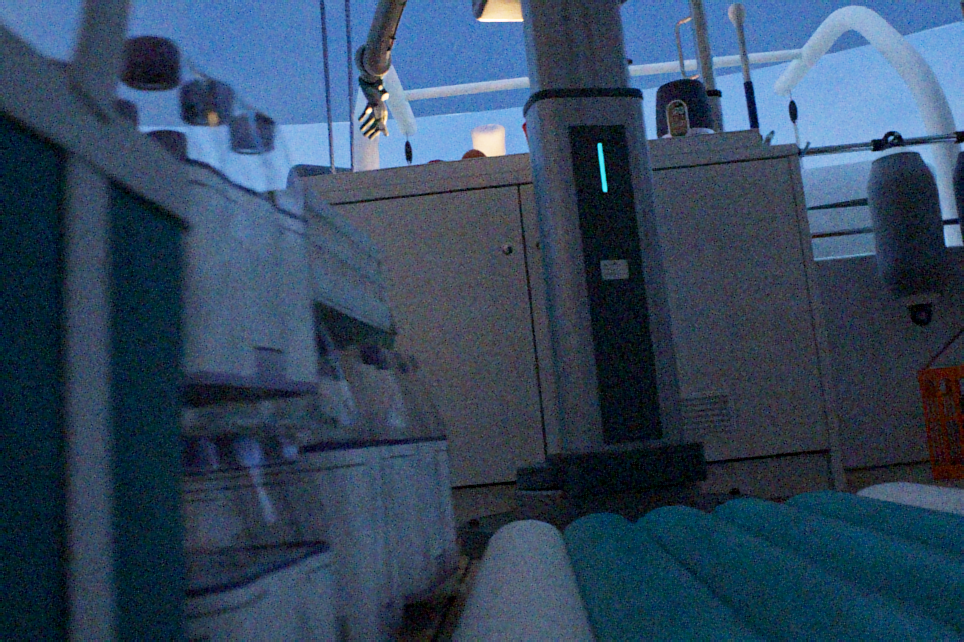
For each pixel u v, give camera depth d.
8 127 0.240
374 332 0.923
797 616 0.501
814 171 3.675
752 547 0.729
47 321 0.256
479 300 2.084
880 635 0.428
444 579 1.092
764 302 2.053
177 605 0.336
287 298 0.573
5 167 0.238
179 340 0.354
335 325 0.831
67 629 0.256
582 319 1.507
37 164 0.255
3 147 0.238
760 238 2.071
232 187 0.511
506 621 0.538
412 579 0.979
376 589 0.711
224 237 0.490
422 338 2.080
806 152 2.651
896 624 0.438
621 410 1.495
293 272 0.585
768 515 0.961
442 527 1.123
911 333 2.619
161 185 0.340
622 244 1.538
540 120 1.558
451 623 1.004
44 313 0.255
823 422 2.014
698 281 2.066
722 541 0.785
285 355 0.558
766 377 2.032
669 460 1.485
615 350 1.508
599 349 1.503
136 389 0.312
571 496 1.499
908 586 0.563
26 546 0.237
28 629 0.235
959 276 2.633
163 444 0.334
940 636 0.418
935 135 2.644
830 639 0.447
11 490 0.232
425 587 0.996
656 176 2.100
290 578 0.516
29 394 0.244
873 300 2.636
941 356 2.607
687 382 2.039
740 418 2.024
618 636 0.520
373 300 0.885
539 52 1.587
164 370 0.338
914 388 2.600
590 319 1.510
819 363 2.032
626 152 1.564
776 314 2.048
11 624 0.227
